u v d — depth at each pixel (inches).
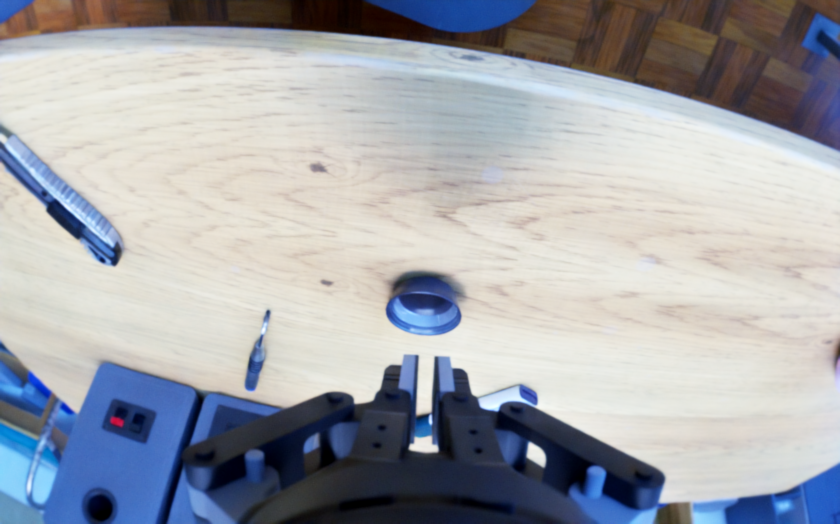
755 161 8.11
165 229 11.23
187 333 15.39
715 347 13.33
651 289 11.40
